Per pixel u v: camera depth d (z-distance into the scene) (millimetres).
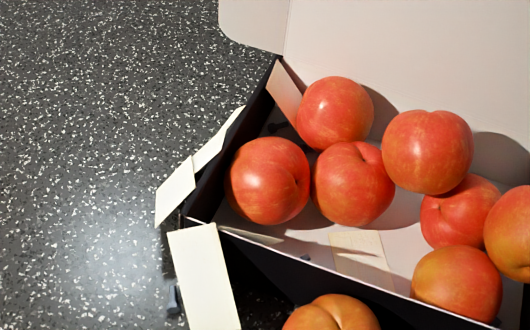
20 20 732
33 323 450
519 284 519
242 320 474
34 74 660
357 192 495
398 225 556
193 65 696
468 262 433
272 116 645
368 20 525
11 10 747
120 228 525
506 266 430
